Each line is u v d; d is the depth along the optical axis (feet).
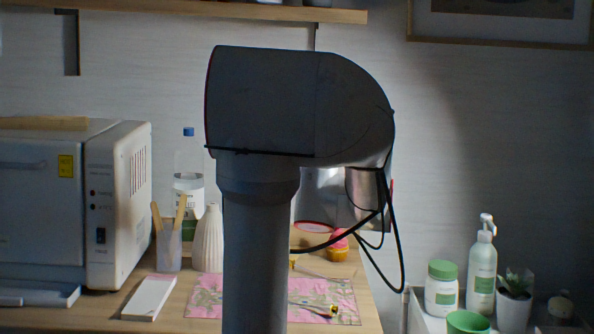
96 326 4.193
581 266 5.938
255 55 2.532
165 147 5.729
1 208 4.505
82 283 4.648
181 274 5.074
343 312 4.573
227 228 2.631
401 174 5.789
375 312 4.608
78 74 5.577
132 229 4.879
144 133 5.142
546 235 5.890
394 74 5.655
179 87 5.651
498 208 5.847
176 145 5.727
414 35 5.542
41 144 4.432
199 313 4.440
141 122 5.264
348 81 2.456
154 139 5.717
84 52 5.596
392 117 2.630
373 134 2.507
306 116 2.429
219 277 5.048
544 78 5.675
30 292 4.596
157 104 5.671
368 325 4.410
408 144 5.749
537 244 5.901
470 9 5.545
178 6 4.888
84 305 4.472
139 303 4.440
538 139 5.756
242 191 2.512
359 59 5.632
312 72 2.455
